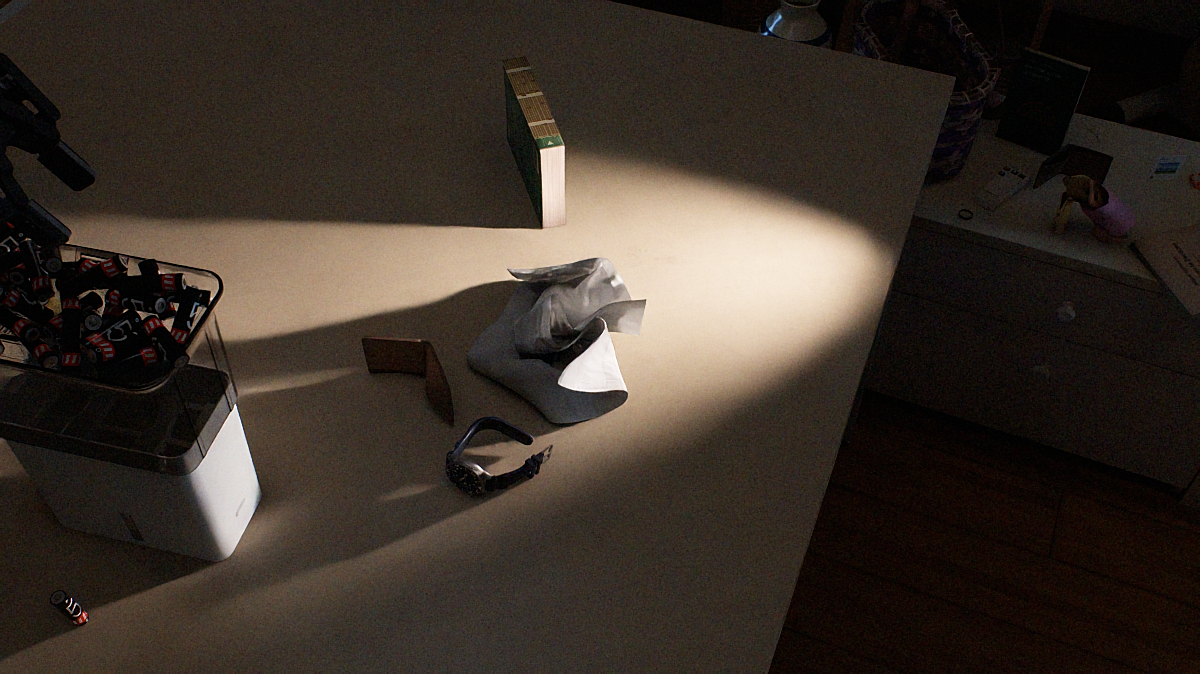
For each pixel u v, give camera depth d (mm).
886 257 1385
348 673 1028
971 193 1937
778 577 1095
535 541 1119
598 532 1126
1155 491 2121
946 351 2077
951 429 2213
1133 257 1836
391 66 1638
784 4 2041
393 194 1455
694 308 1327
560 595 1080
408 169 1488
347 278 1356
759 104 1584
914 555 2028
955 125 1831
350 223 1419
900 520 2076
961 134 1853
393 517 1137
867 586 1986
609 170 1489
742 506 1148
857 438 2198
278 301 1331
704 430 1210
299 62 1643
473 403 1232
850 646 1912
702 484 1165
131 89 1598
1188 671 1886
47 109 871
